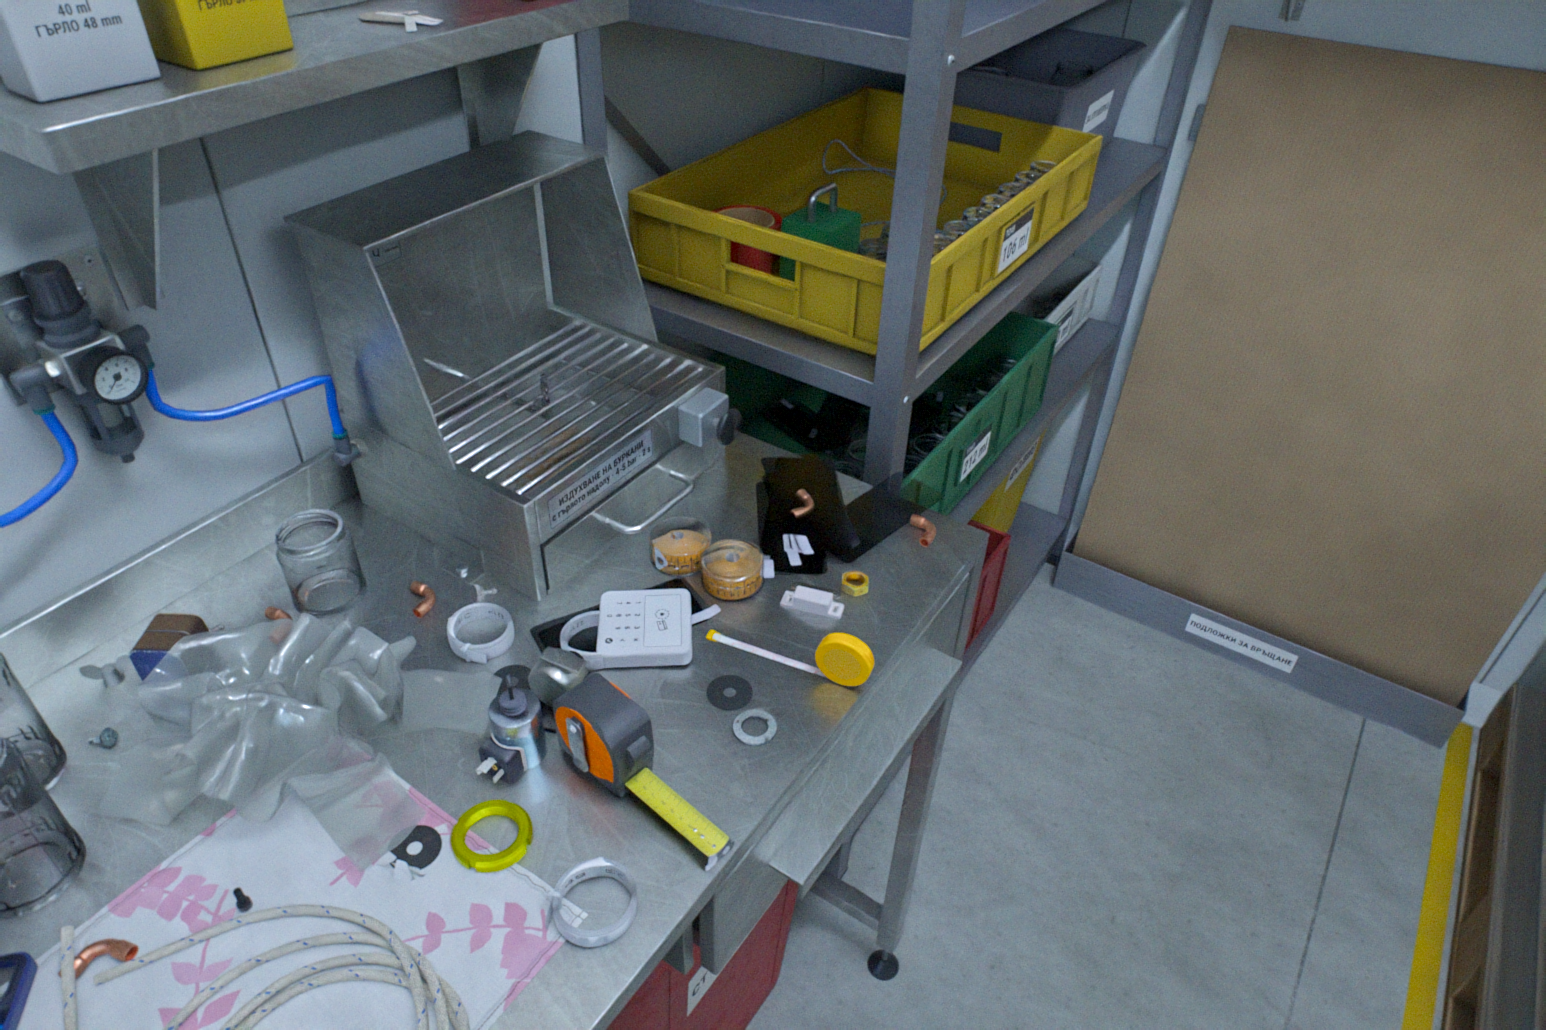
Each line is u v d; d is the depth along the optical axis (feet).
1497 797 6.059
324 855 2.379
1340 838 5.891
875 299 3.640
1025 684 6.807
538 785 2.558
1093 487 7.111
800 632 3.016
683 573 3.194
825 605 3.045
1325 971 5.245
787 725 2.734
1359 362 5.768
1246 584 6.777
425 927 2.243
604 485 3.148
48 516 2.691
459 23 2.681
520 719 2.503
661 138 4.251
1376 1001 5.124
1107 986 5.159
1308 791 6.153
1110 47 5.687
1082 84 4.865
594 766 2.521
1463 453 5.667
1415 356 5.590
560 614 3.051
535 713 2.519
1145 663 6.984
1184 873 5.688
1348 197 5.429
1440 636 6.193
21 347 2.465
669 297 4.163
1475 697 6.526
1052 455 7.481
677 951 2.624
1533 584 5.765
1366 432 5.912
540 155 3.253
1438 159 5.129
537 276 3.716
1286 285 5.803
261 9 2.332
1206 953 5.311
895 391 3.611
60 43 2.038
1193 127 5.736
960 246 3.724
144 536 2.946
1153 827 5.928
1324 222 5.548
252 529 3.193
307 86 2.347
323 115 2.930
